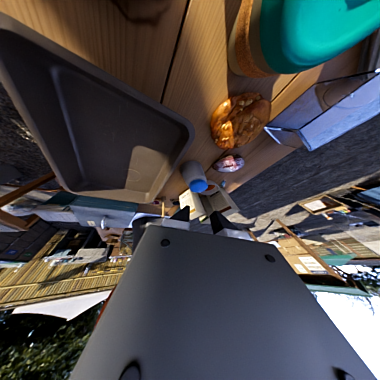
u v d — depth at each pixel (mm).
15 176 1000
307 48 68
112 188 299
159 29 106
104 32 105
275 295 52
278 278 59
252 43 80
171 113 130
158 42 112
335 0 57
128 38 109
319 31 64
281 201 2255
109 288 2334
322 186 1842
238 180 334
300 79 146
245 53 90
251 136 188
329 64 137
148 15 99
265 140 222
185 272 52
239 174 309
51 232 2194
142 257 54
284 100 165
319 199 2236
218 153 240
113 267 2641
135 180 287
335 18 62
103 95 141
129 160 231
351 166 1431
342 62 136
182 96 151
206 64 128
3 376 6198
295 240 2858
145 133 186
